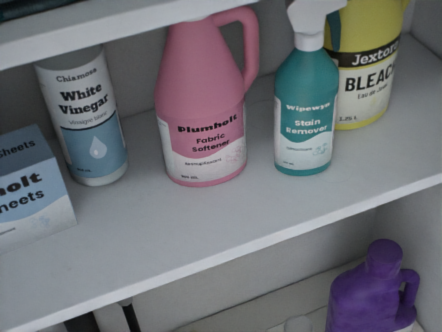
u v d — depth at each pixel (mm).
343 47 723
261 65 897
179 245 702
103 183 766
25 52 440
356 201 733
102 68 667
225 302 1287
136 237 712
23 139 670
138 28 462
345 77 753
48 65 661
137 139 826
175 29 625
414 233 1163
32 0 449
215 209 736
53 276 681
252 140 814
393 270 1008
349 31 711
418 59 915
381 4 702
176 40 630
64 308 652
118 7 455
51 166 655
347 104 784
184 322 1277
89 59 665
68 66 658
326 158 752
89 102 675
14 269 690
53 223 709
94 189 767
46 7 452
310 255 1293
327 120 706
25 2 448
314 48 639
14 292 669
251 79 698
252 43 664
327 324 1156
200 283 1206
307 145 725
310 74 657
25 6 447
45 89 667
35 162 645
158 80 670
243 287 1275
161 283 686
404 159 777
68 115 683
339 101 781
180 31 624
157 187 764
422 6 919
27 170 643
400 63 911
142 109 867
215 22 633
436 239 1099
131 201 751
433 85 873
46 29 440
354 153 788
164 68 655
